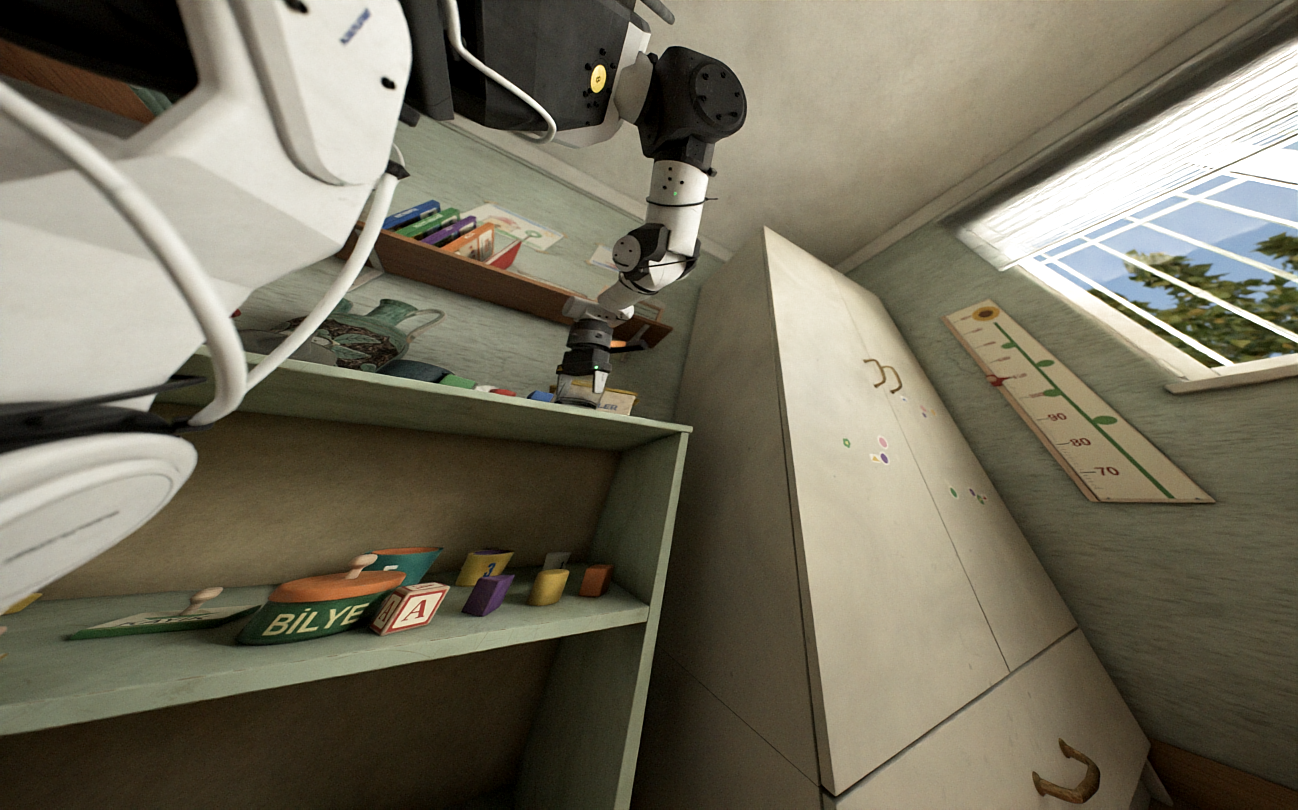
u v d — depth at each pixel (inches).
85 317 5.14
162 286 5.80
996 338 43.49
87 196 4.34
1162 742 21.80
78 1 4.04
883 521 20.41
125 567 15.00
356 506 20.19
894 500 22.61
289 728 14.81
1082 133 46.88
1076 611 27.42
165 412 18.35
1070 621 26.02
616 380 38.18
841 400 27.64
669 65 13.09
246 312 23.34
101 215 4.59
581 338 22.95
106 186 3.64
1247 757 19.64
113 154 4.21
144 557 15.40
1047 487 32.63
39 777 11.77
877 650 14.35
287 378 13.94
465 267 29.76
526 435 25.34
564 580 15.74
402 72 6.47
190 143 4.57
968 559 23.23
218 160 4.91
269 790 13.77
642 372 41.28
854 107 49.88
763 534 18.11
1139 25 40.70
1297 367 24.20
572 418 19.54
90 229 4.65
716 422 29.61
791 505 17.58
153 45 4.63
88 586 14.29
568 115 12.30
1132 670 24.05
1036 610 24.12
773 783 11.71
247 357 12.49
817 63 45.03
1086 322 36.78
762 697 13.59
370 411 19.21
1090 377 34.15
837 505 18.90
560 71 10.48
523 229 45.37
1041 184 48.88
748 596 16.81
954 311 51.27
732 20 41.23
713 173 17.09
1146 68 44.02
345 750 15.22
